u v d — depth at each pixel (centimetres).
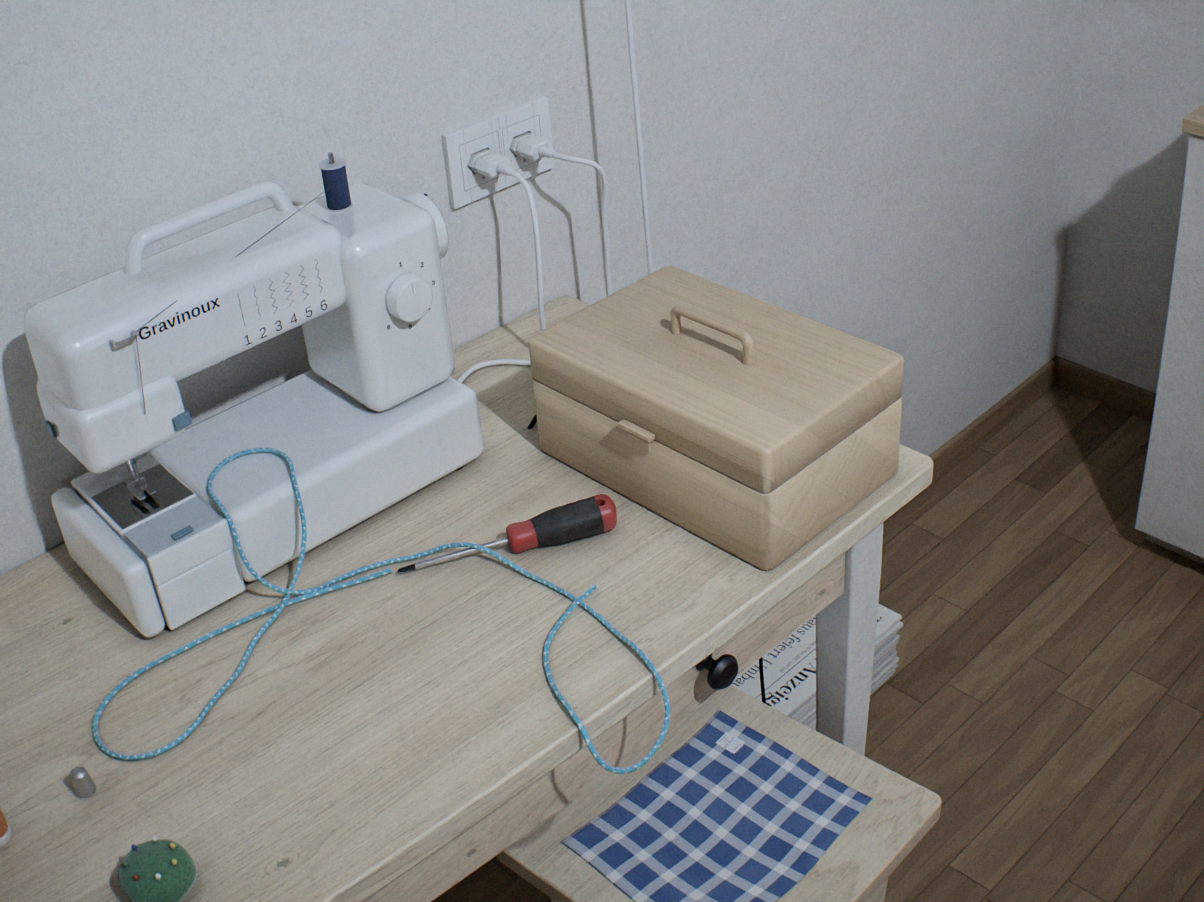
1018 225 245.1
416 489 131.8
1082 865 169.5
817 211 200.0
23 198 117.2
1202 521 210.8
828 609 138.9
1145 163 241.9
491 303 160.6
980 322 245.4
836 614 138.2
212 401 137.6
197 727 106.0
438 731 104.6
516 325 161.6
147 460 125.9
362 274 123.1
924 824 126.9
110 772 101.6
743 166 185.2
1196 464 208.2
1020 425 262.7
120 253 125.6
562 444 134.7
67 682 111.1
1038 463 251.2
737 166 184.4
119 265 125.9
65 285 122.5
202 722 106.5
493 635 114.3
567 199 164.2
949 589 222.5
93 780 100.9
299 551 123.7
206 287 114.2
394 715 106.4
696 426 118.2
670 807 131.4
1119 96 241.0
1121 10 234.2
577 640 113.0
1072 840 173.5
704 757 137.1
